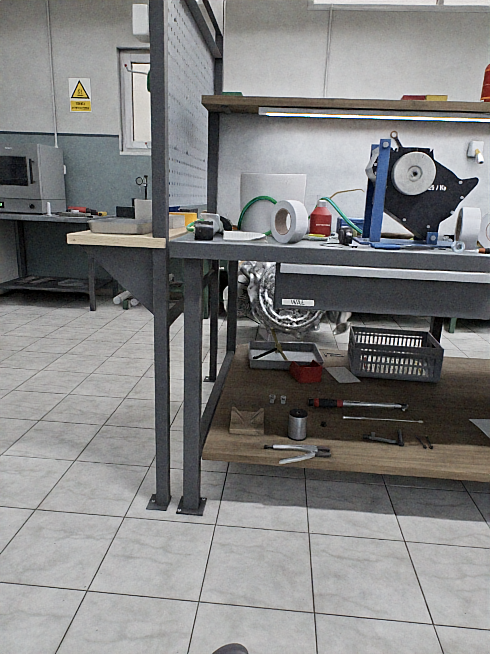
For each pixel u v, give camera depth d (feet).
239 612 3.951
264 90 13.609
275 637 3.739
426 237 4.585
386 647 3.692
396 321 13.782
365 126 5.804
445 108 5.218
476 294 4.251
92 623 3.798
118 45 13.603
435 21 12.829
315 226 5.347
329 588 4.231
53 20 13.567
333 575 4.379
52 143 14.464
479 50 12.925
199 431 4.974
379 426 5.745
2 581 4.167
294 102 5.322
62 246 15.283
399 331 8.009
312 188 6.043
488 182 5.860
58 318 12.677
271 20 13.132
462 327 13.403
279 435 5.432
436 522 5.163
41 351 10.066
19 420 7.053
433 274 4.126
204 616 3.900
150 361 9.729
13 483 5.550
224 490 5.575
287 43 13.249
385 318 14.084
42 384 8.378
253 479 5.815
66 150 14.485
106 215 14.047
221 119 5.913
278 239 4.492
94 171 14.583
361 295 4.335
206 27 6.079
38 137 14.450
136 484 5.623
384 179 4.461
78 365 9.350
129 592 4.105
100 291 15.565
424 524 5.123
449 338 12.254
